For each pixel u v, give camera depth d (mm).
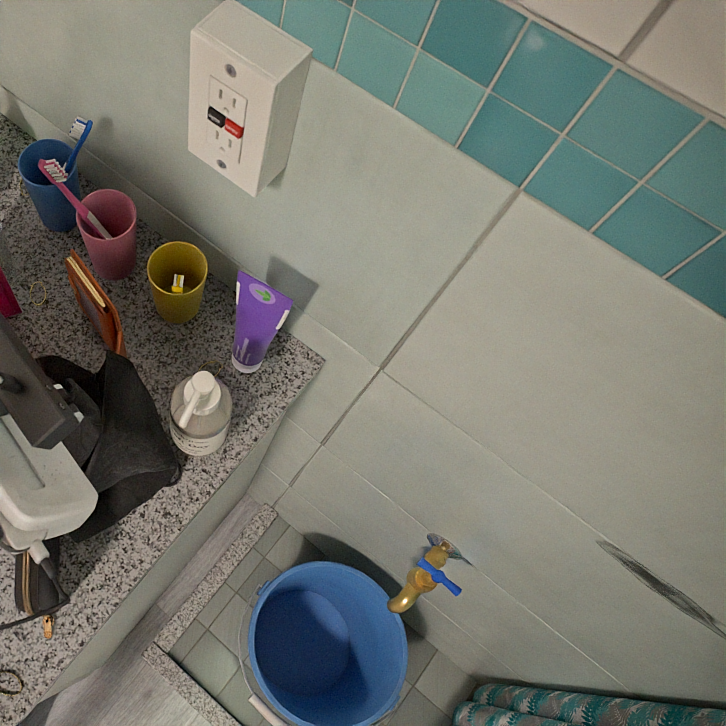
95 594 671
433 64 388
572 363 491
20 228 823
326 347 741
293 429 1012
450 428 684
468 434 668
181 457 721
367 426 820
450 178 443
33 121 837
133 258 775
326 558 1462
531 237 432
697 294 380
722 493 484
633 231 379
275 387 751
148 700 1405
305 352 766
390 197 496
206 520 1112
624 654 795
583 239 406
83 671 1094
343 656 1387
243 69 439
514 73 359
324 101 471
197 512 711
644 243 380
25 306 785
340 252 591
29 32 682
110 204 745
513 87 365
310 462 1072
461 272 501
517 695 1109
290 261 660
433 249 505
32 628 659
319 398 858
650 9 295
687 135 323
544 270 445
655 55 306
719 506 496
